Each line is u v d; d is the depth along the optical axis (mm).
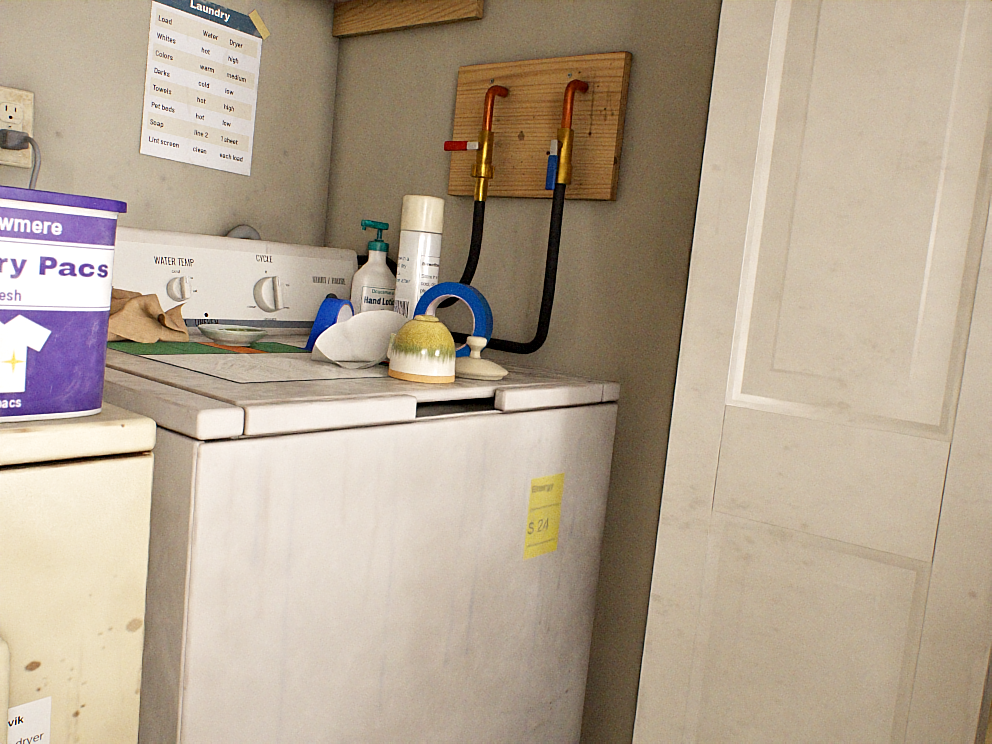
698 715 1095
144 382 893
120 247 1304
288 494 863
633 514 1367
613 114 1349
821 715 1009
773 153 1016
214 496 800
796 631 1021
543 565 1215
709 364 1062
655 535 1343
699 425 1072
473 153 1530
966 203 909
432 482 1019
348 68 1758
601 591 1408
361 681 978
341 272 1620
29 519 658
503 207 1515
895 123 941
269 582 861
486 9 1528
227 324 1427
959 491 918
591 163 1377
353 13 1715
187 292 1346
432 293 1299
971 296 906
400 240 1355
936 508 931
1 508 641
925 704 944
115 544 713
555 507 1215
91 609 705
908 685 955
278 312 1505
